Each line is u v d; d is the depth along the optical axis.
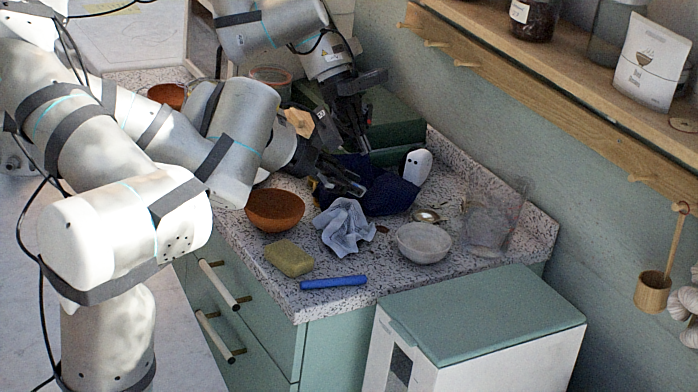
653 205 1.719
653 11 1.650
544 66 1.608
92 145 1.268
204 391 1.529
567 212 1.913
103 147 1.268
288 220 1.816
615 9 1.722
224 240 1.921
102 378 1.263
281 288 1.712
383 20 2.364
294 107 2.248
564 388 1.783
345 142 2.087
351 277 1.738
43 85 1.322
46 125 1.298
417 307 1.664
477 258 1.882
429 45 2.081
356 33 2.480
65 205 1.160
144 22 2.782
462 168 2.157
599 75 1.591
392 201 1.964
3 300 1.661
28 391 1.478
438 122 2.236
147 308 1.260
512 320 1.666
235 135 1.578
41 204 1.939
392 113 2.157
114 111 1.496
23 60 1.348
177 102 2.278
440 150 2.218
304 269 1.750
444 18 2.153
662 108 1.480
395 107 2.188
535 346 1.662
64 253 1.163
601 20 1.755
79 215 1.150
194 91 1.706
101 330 1.223
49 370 1.525
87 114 1.299
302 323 1.697
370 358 1.735
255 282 1.822
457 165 2.172
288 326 1.728
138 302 1.242
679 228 1.602
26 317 1.629
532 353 1.668
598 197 1.833
